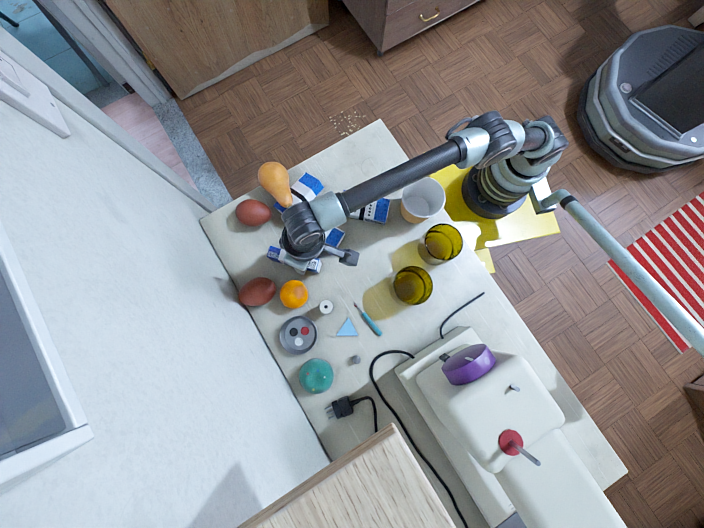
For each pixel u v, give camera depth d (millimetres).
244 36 1473
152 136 1558
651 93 1240
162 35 1278
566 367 1367
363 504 165
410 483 167
